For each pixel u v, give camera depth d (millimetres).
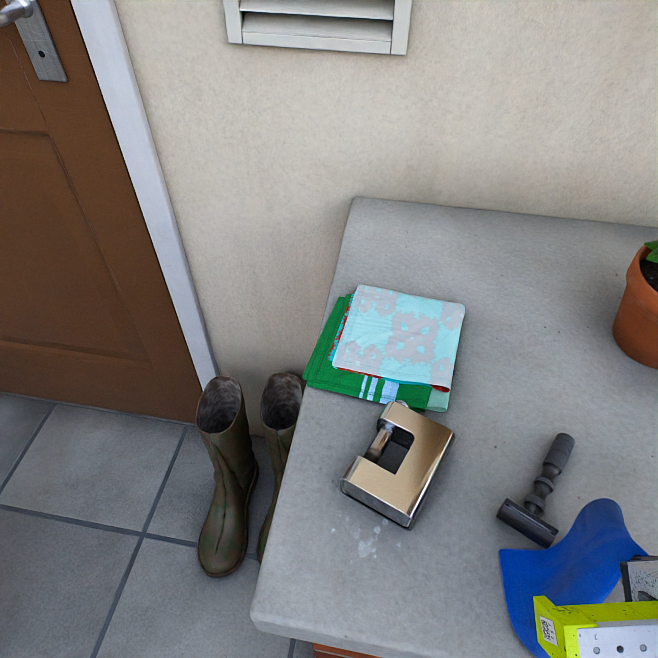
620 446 464
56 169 810
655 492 435
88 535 1191
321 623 371
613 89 563
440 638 365
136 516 1219
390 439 449
